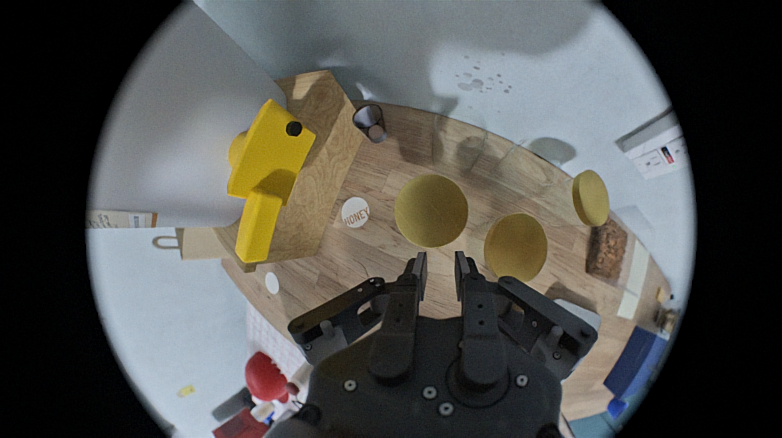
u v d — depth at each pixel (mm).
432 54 138
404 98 247
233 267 353
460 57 127
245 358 532
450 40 108
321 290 279
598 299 156
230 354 435
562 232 194
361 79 226
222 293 404
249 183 86
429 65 158
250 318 409
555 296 189
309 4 76
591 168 142
